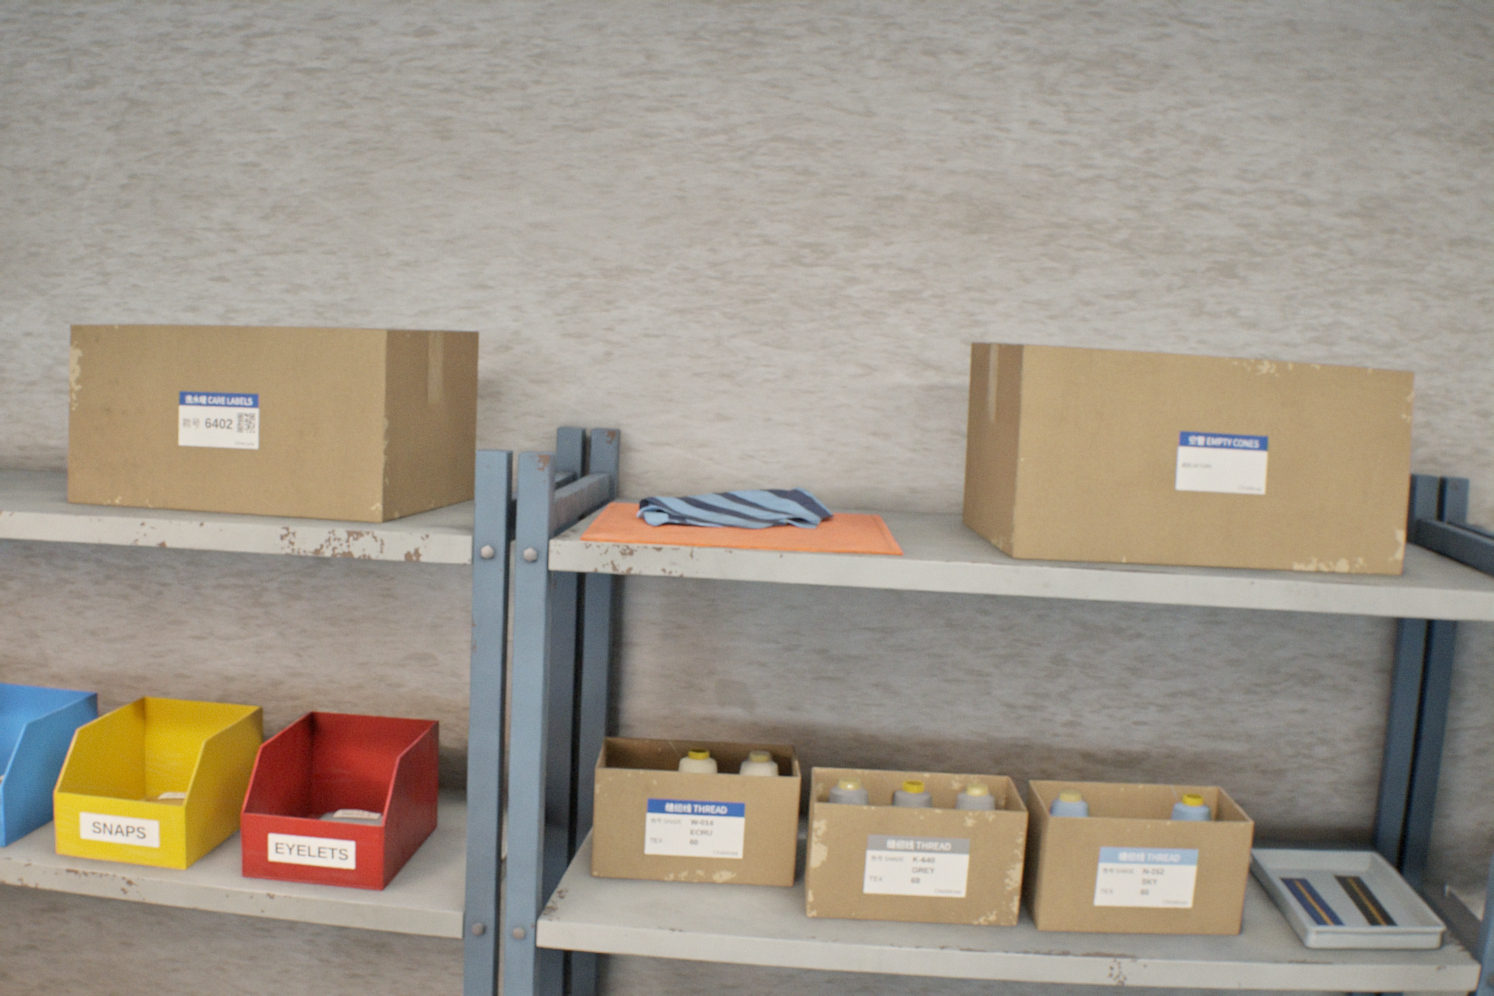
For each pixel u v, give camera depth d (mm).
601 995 2135
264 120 2077
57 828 1777
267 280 2100
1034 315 1942
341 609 2134
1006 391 1632
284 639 2152
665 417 2034
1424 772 1876
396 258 2068
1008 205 1932
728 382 2015
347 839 1719
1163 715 1969
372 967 2186
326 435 1701
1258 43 1853
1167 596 1509
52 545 2195
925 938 1617
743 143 1978
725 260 1999
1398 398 1529
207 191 2101
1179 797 1742
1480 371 1848
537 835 1640
